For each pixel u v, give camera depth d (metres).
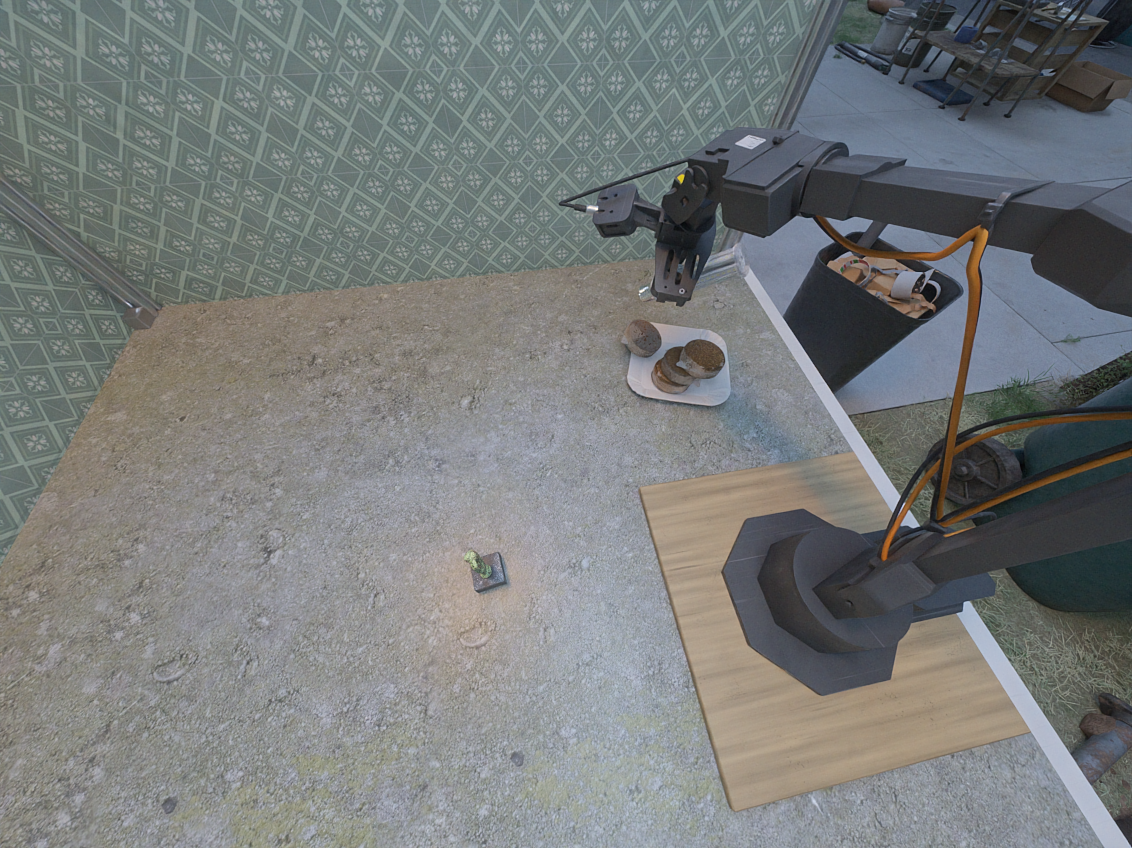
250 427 0.587
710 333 0.690
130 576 0.474
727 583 0.464
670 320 0.727
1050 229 0.173
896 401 1.523
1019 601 1.158
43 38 0.421
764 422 0.611
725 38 0.525
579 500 0.537
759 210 0.270
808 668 0.418
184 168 0.543
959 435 0.304
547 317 0.725
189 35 0.438
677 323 0.723
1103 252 0.149
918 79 3.364
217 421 0.592
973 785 0.388
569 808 0.373
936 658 0.433
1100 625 1.128
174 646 0.436
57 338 0.570
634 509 0.532
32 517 0.509
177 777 0.379
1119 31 3.881
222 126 0.511
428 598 0.468
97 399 0.608
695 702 0.419
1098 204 0.154
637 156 0.638
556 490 0.544
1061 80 3.120
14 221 0.538
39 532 0.499
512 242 0.732
